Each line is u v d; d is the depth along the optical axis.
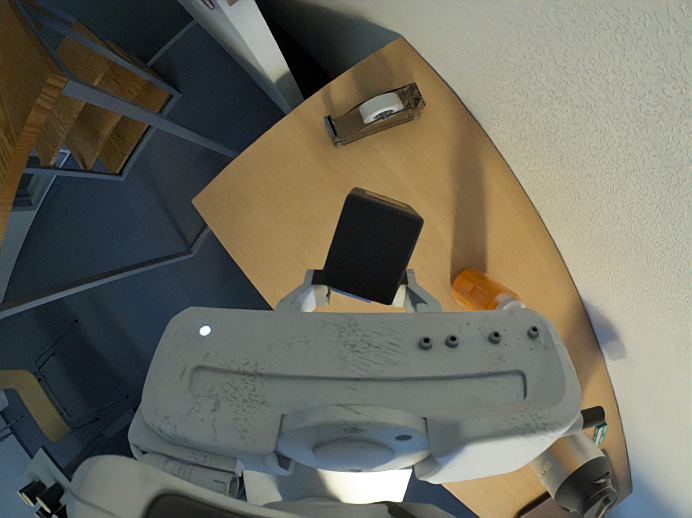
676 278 0.206
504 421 0.086
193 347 0.130
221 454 0.100
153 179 1.212
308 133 0.453
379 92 0.440
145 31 1.101
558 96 0.245
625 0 0.097
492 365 0.117
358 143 0.453
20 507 1.060
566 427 0.082
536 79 0.257
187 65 1.131
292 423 0.095
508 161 0.444
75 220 1.256
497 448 0.085
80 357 1.378
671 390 0.269
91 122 0.930
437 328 0.136
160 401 0.104
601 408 0.099
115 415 1.425
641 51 0.118
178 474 0.091
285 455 0.113
